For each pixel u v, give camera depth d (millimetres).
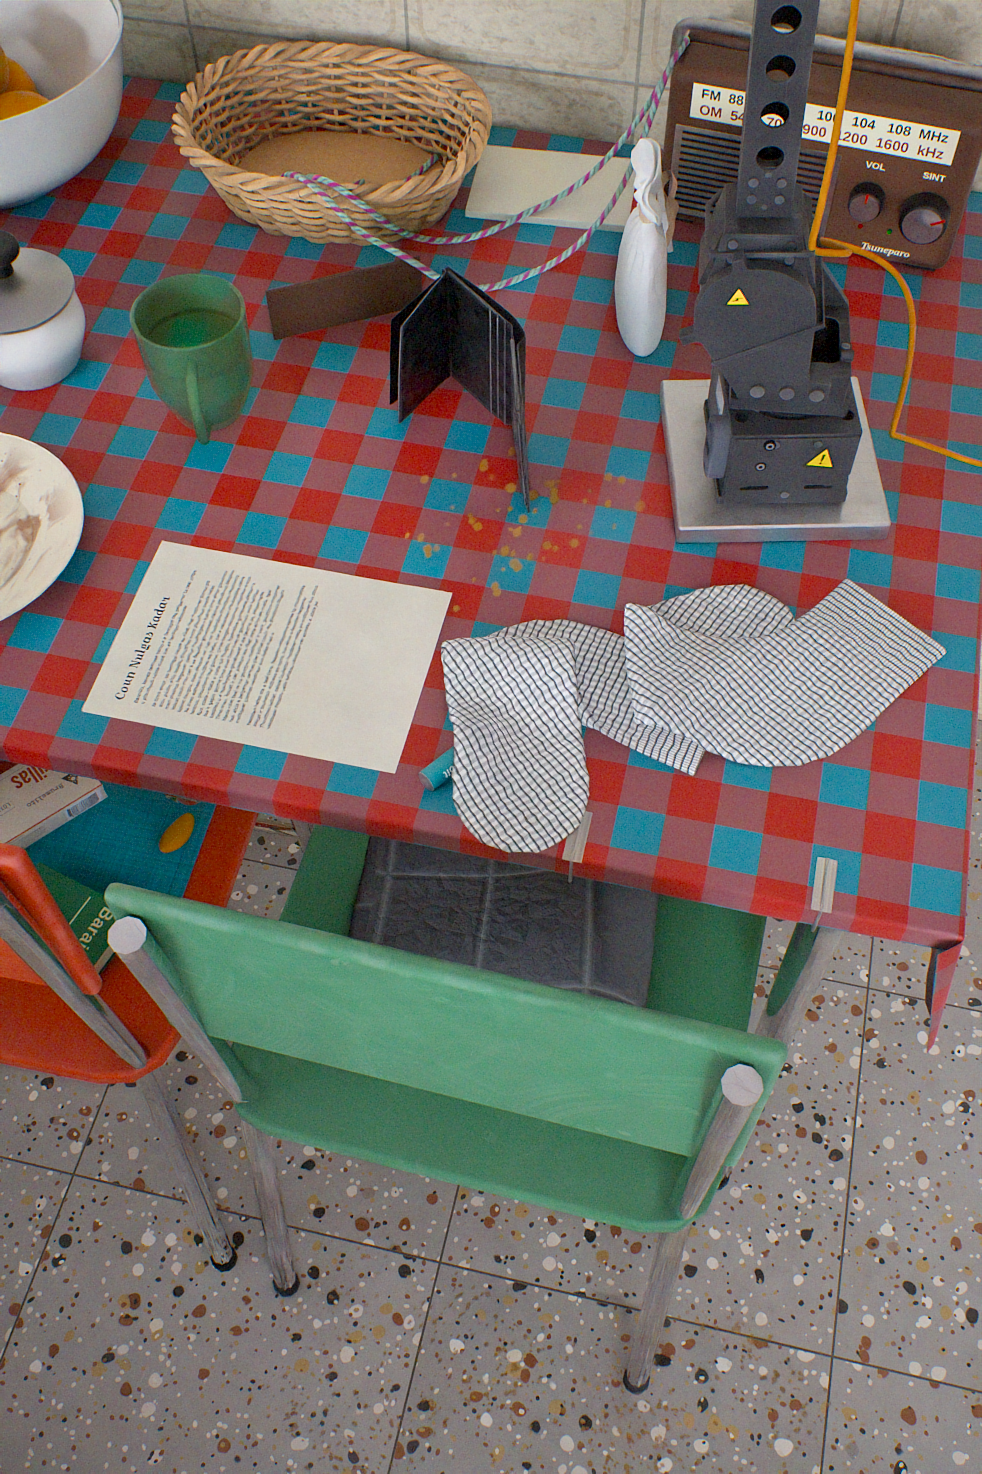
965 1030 1591
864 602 961
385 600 969
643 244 1038
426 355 1035
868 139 1068
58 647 949
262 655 944
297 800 884
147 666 939
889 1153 1517
